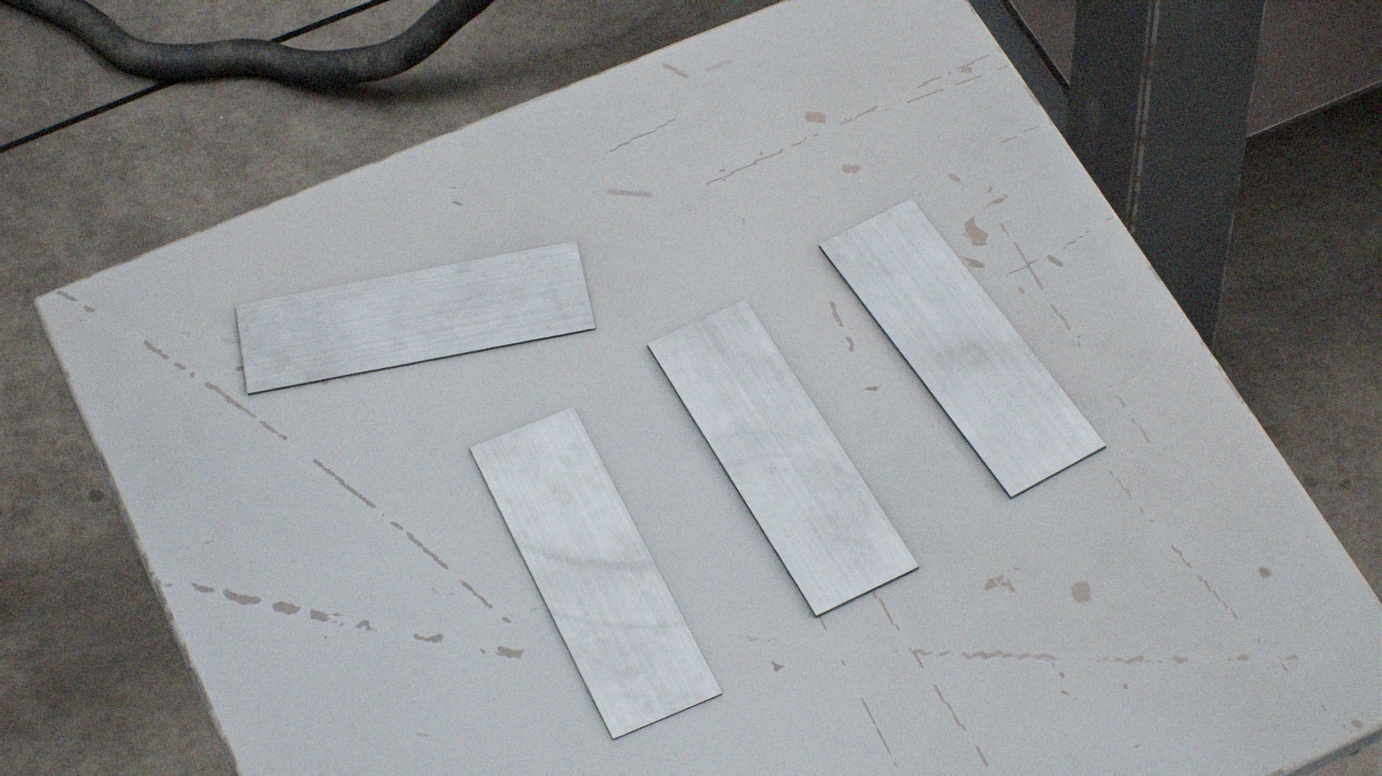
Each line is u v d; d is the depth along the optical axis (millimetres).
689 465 883
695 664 847
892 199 932
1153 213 1631
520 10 2160
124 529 1938
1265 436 881
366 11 2166
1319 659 840
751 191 936
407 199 940
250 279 926
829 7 975
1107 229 923
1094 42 1573
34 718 1866
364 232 933
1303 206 2040
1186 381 892
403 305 917
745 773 829
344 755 836
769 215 931
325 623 859
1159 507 869
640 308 914
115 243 2063
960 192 933
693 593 860
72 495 1954
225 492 884
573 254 924
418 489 882
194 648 856
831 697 840
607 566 865
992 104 951
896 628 851
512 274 921
